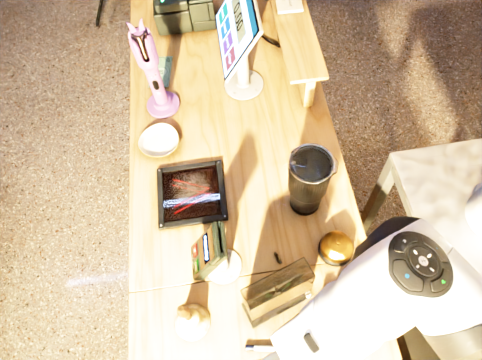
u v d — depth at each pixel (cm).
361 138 228.9
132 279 101.4
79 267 198.5
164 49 139.8
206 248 89.1
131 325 96.0
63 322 186.2
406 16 275.3
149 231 107.4
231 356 92.0
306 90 118.7
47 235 207.3
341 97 243.6
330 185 112.1
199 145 120.1
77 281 195.2
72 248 203.4
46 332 184.3
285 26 125.2
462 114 234.4
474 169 112.5
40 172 225.7
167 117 125.5
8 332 184.9
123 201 215.1
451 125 231.0
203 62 136.2
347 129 232.2
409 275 38.7
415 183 111.1
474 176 111.4
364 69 253.7
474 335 43.3
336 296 44.8
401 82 247.6
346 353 45.7
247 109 125.9
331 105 241.0
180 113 126.1
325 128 121.4
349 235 104.9
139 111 127.1
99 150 231.4
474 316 43.8
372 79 249.5
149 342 94.1
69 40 275.9
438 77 248.4
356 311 41.9
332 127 121.5
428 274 39.1
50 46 273.8
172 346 93.5
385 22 273.3
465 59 254.7
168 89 131.0
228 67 108.4
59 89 254.8
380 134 229.8
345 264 101.2
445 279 39.3
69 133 238.0
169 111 125.3
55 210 214.0
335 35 269.0
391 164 116.6
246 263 102.3
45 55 269.8
